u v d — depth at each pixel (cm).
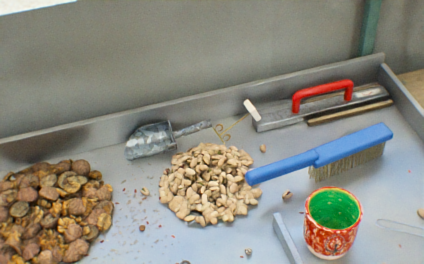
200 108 112.3
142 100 112.9
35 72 101.5
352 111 114.7
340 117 114.5
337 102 115.5
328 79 117.5
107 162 108.9
